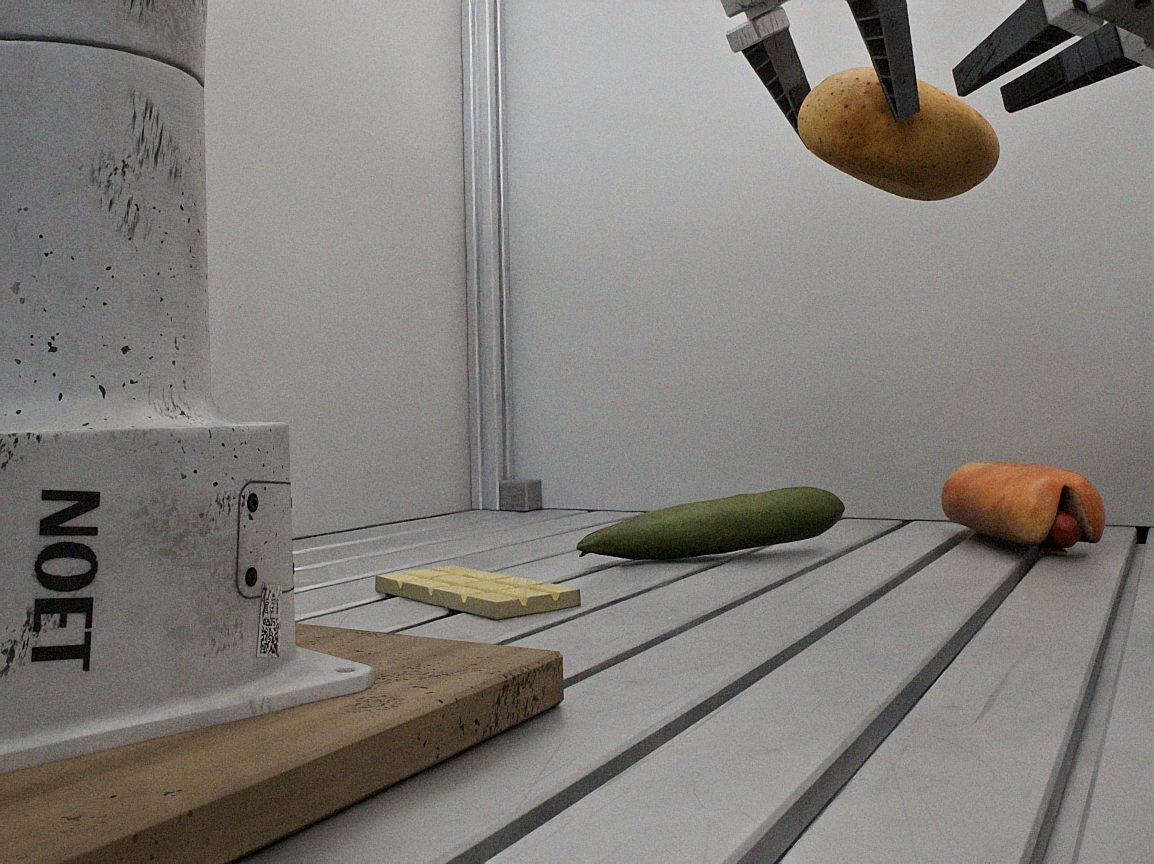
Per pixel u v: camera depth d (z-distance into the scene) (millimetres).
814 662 403
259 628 295
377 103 905
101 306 279
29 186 271
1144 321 774
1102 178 784
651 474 965
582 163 987
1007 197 816
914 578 584
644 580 599
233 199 767
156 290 291
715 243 929
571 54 988
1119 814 247
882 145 529
